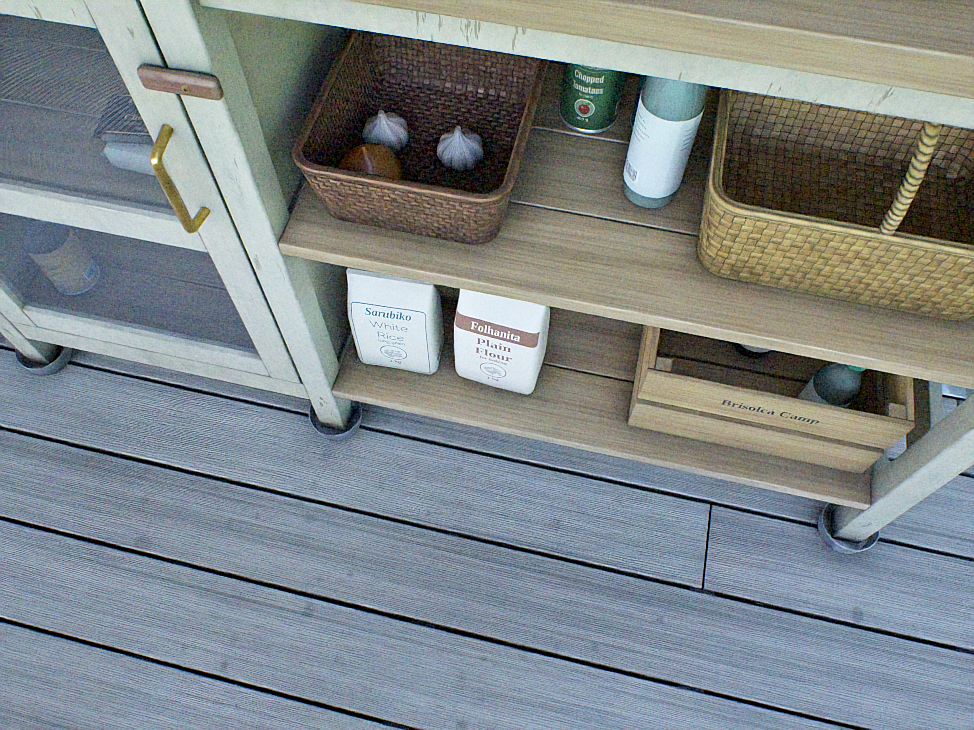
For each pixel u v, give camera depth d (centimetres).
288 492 129.1
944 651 116.6
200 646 117.2
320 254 88.3
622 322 125.9
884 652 116.6
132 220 91.3
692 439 116.0
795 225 74.3
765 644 117.2
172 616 119.4
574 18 51.9
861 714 112.5
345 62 89.6
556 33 57.7
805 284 83.1
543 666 115.8
